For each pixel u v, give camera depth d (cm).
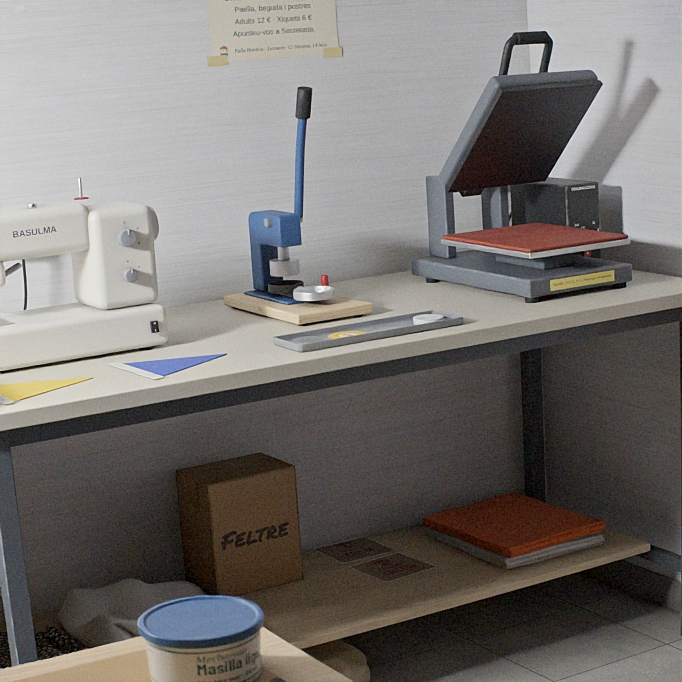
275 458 334.1
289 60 334.8
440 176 328.8
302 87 306.9
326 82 340.1
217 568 322.0
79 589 311.0
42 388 261.0
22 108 307.2
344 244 348.7
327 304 308.2
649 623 346.4
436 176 339.8
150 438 332.6
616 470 364.1
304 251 344.0
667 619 347.9
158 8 318.1
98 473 327.8
